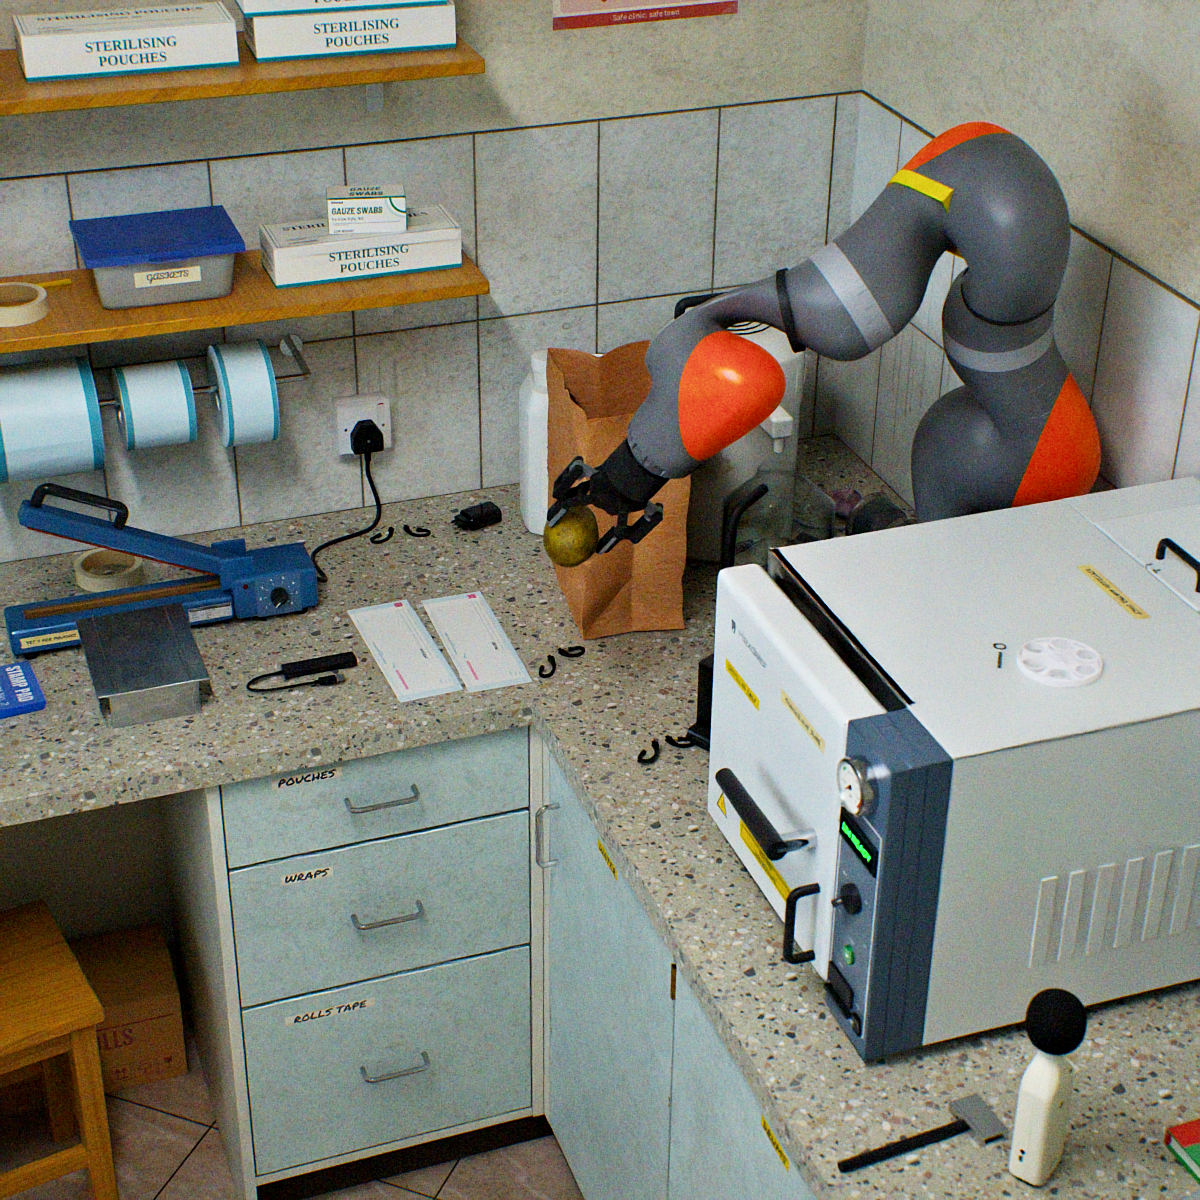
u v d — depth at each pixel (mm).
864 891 2215
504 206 3254
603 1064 2982
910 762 2117
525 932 3172
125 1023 3490
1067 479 2733
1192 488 2633
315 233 3037
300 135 3100
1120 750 2196
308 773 2894
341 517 3398
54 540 3273
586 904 2928
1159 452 2739
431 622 3119
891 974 2245
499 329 3354
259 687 2964
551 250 3317
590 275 3362
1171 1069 2321
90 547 3299
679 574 3059
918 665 2274
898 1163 2196
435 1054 3230
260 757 2831
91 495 2966
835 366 3605
